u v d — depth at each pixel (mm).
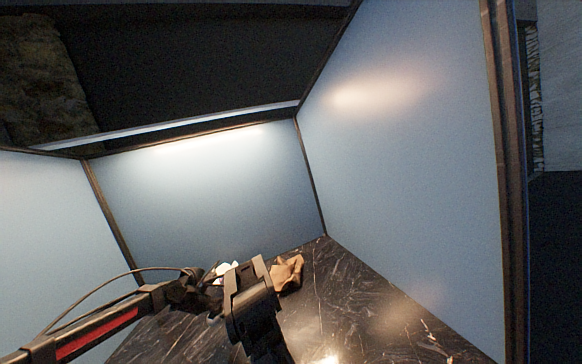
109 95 764
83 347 195
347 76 416
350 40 367
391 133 345
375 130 386
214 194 806
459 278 290
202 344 472
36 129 662
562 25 1679
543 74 1890
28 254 409
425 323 362
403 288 455
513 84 160
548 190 1651
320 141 702
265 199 889
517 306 209
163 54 820
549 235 1099
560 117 1868
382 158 392
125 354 503
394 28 267
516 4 1647
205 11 828
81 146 701
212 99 906
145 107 813
